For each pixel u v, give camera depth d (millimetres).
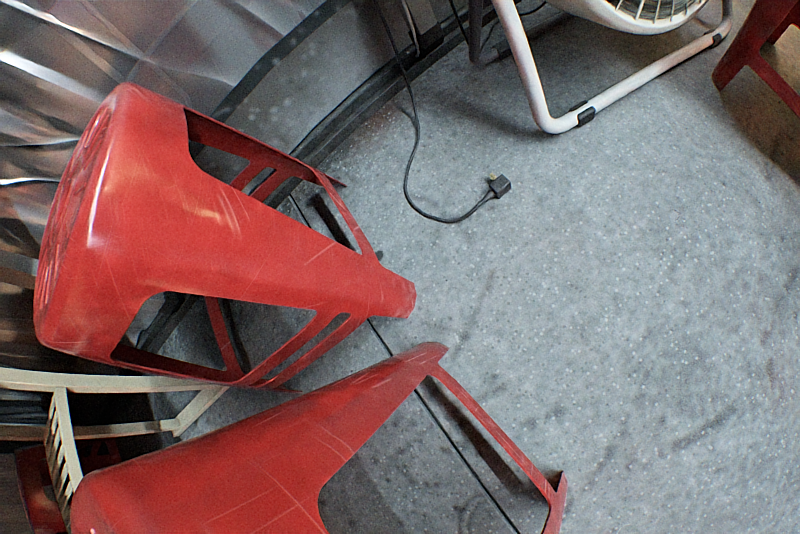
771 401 258
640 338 382
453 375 484
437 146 587
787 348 261
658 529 292
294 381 601
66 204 208
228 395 669
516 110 537
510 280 481
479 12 389
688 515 276
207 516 95
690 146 391
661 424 340
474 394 464
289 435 174
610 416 376
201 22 1204
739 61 284
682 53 386
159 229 207
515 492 401
